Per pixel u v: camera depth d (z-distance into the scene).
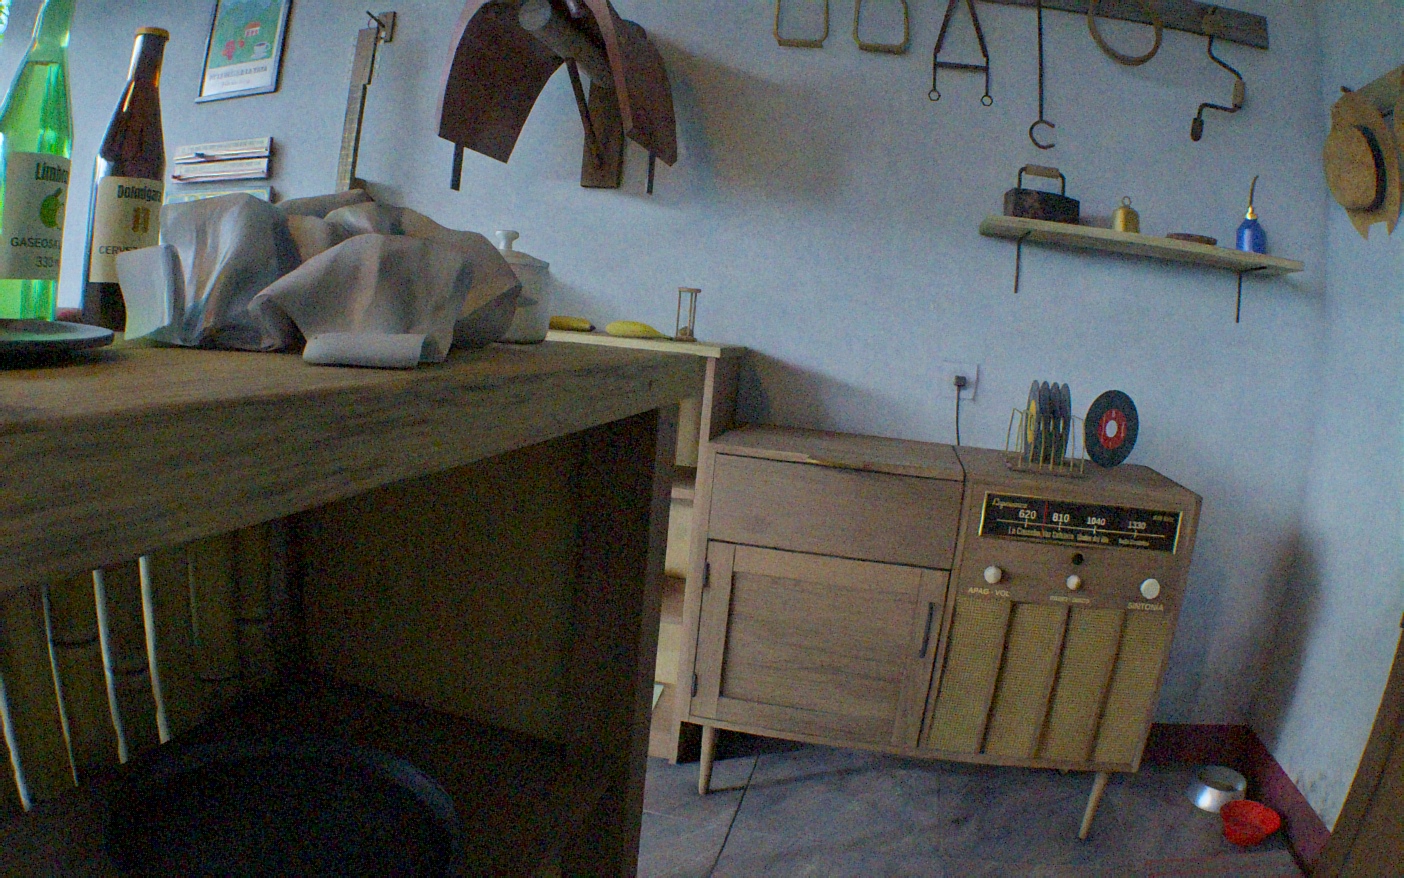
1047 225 1.673
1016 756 1.527
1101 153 1.800
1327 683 1.392
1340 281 1.567
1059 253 1.850
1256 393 1.726
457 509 0.864
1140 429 1.821
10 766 0.509
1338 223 1.570
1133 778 1.766
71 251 2.765
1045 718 1.507
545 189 2.185
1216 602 1.780
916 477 1.548
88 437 0.186
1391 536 1.241
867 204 1.968
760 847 1.544
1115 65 1.767
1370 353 1.408
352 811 0.653
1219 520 1.771
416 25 2.264
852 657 1.608
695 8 2.043
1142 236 1.613
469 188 2.245
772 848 1.542
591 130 2.004
